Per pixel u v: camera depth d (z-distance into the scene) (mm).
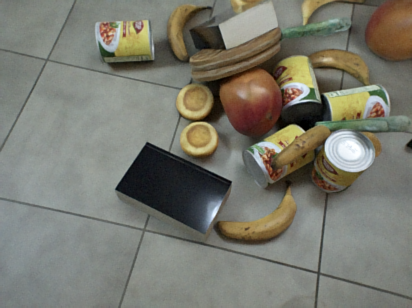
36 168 726
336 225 681
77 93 794
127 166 728
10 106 781
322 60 797
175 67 822
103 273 648
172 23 826
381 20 757
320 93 794
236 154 738
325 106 721
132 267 652
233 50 670
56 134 756
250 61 670
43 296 635
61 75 812
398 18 731
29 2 890
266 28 702
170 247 665
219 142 749
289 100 712
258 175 688
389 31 741
